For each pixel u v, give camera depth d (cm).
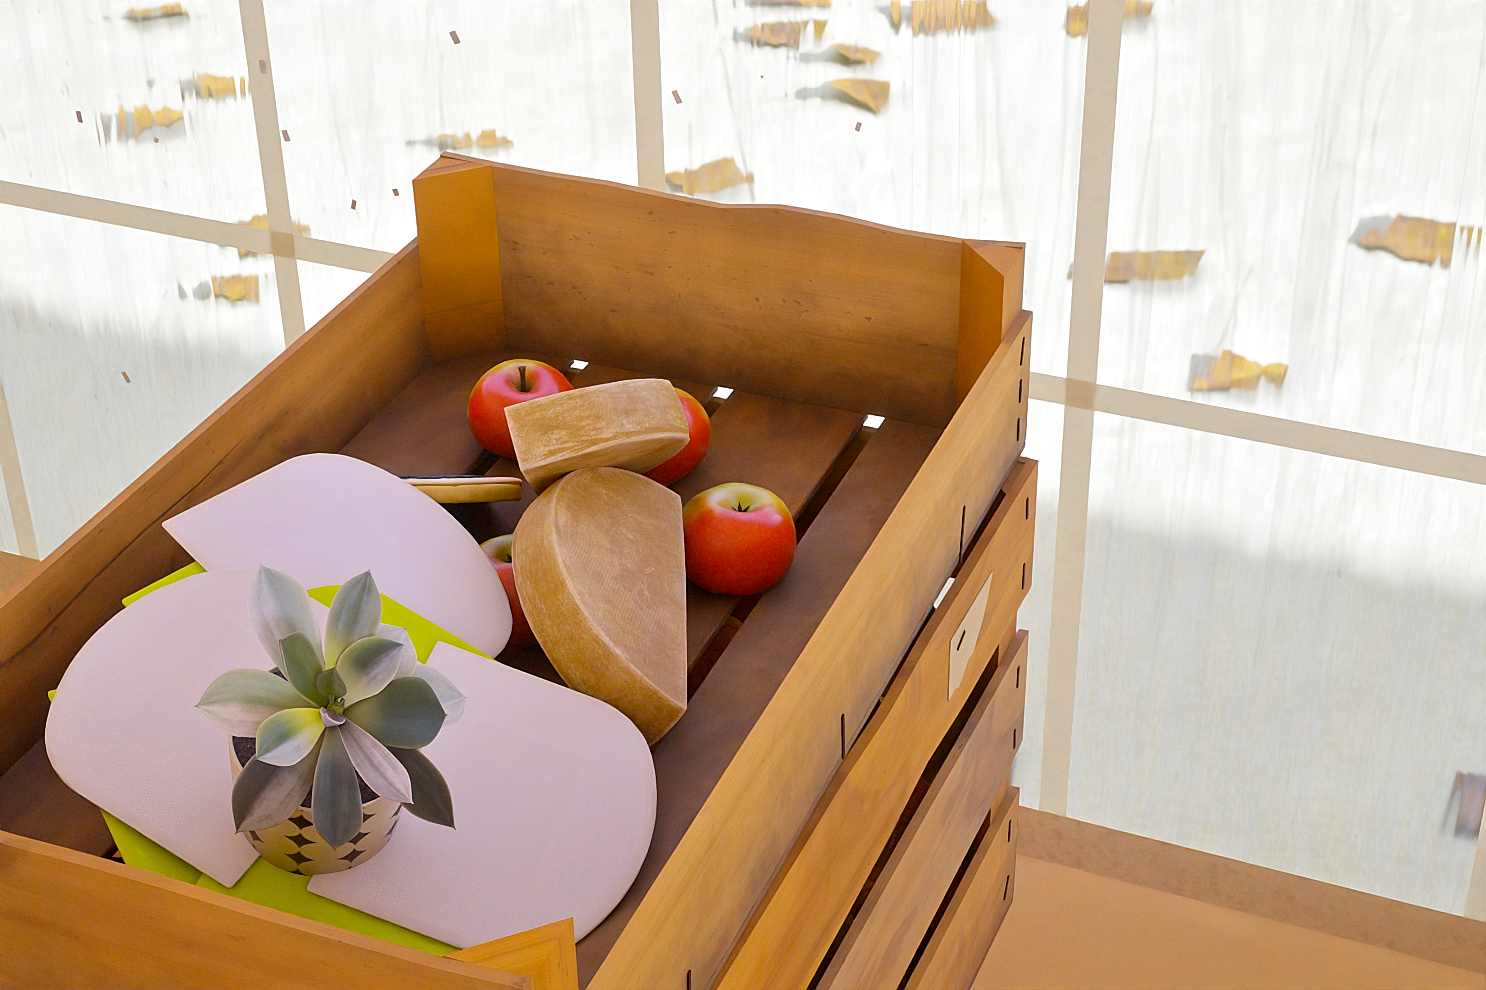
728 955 83.1
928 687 100.3
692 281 113.4
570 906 83.9
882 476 108.8
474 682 89.6
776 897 86.3
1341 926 124.4
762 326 113.1
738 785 80.5
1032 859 130.9
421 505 97.1
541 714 89.2
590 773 87.8
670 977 77.6
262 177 128.1
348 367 110.8
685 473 107.4
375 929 82.2
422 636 91.0
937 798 105.6
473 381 116.8
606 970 72.6
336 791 78.7
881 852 107.5
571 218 114.2
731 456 110.5
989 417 103.8
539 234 115.3
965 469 101.6
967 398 101.3
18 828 89.0
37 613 91.8
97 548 94.7
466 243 115.9
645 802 87.4
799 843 88.4
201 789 84.2
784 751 84.7
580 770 87.8
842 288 110.4
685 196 111.7
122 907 72.3
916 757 100.8
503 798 86.4
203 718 86.2
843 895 94.5
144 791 83.7
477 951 68.6
